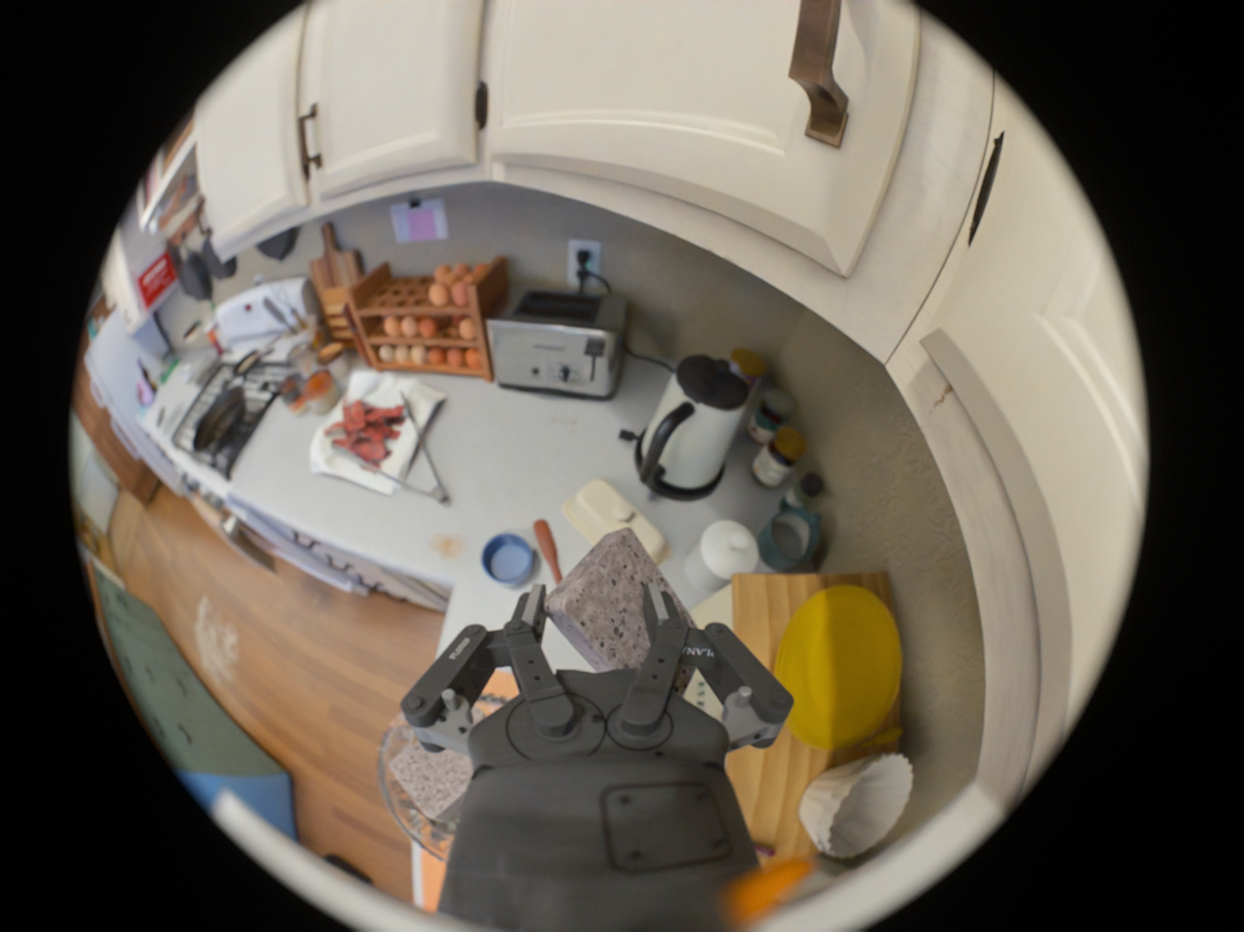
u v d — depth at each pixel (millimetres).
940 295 76
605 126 136
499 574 480
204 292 523
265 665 780
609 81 116
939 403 83
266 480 501
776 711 78
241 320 645
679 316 751
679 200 158
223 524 485
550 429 669
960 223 54
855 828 103
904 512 339
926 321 87
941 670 190
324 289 663
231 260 490
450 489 564
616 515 475
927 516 294
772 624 295
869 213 79
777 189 98
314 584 1126
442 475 579
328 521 484
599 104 134
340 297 667
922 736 162
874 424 429
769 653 275
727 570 429
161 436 459
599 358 621
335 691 858
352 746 723
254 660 763
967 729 104
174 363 688
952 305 58
